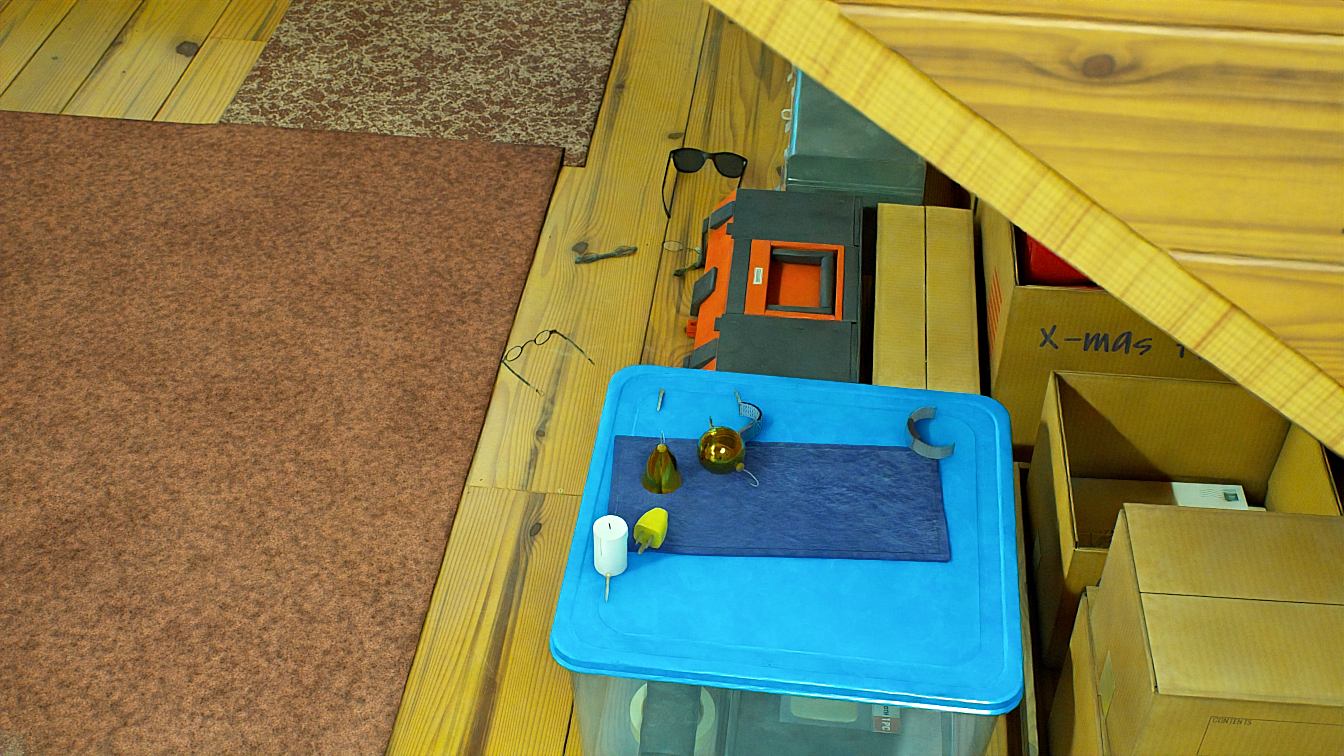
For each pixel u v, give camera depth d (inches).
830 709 79.91
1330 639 59.72
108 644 84.11
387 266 108.59
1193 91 32.58
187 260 108.87
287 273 107.91
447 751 79.59
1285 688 58.01
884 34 32.52
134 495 92.25
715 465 75.60
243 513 91.27
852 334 91.50
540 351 102.50
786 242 97.89
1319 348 36.50
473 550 89.64
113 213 112.84
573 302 106.27
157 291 106.32
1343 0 30.94
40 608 85.89
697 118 123.27
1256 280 35.47
